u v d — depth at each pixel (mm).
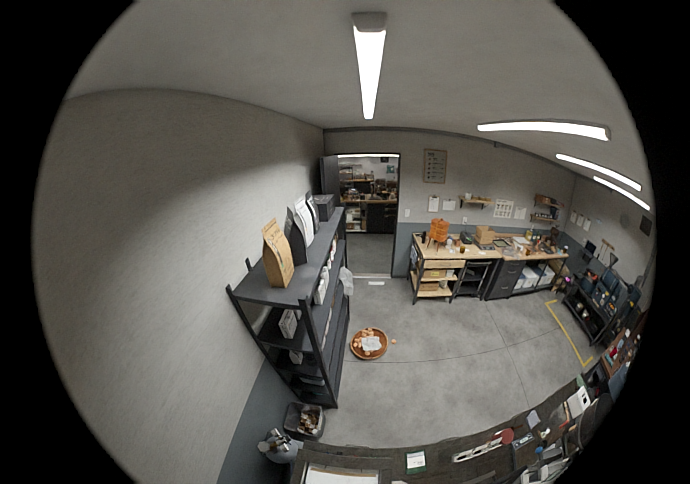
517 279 2071
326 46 332
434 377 1537
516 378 1150
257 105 781
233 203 723
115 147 167
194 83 324
